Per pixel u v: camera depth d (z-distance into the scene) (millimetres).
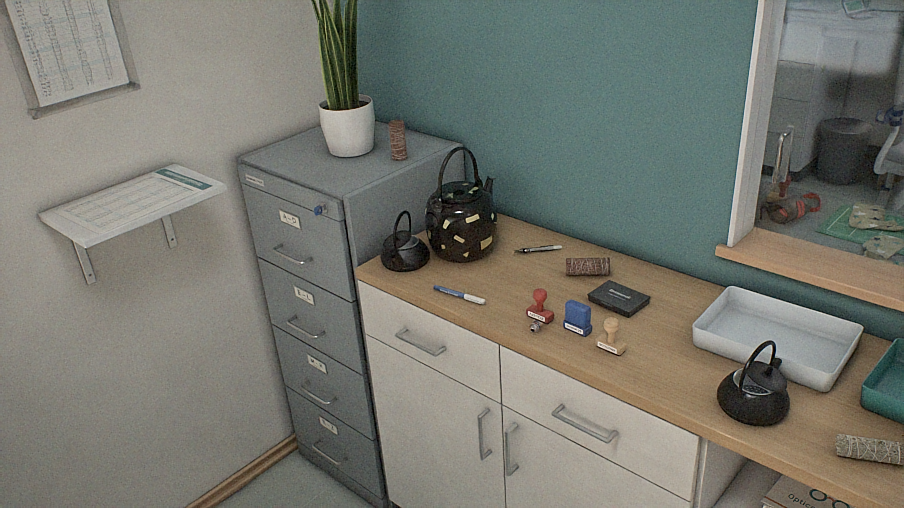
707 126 1609
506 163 2043
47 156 1775
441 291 1788
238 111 2117
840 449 1253
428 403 1943
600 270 1790
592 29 1701
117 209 1782
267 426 2546
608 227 1897
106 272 1966
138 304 2060
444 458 2000
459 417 1873
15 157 1724
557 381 1574
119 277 1997
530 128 1938
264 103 2172
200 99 2021
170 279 2111
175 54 1934
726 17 1489
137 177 1948
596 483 1622
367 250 1955
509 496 1866
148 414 2185
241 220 2229
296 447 2656
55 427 1985
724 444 1339
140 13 1839
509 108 1958
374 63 2238
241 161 2129
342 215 1885
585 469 1628
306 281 2120
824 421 1341
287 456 2632
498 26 1875
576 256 1896
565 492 1707
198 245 2146
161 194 1842
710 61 1547
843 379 1434
